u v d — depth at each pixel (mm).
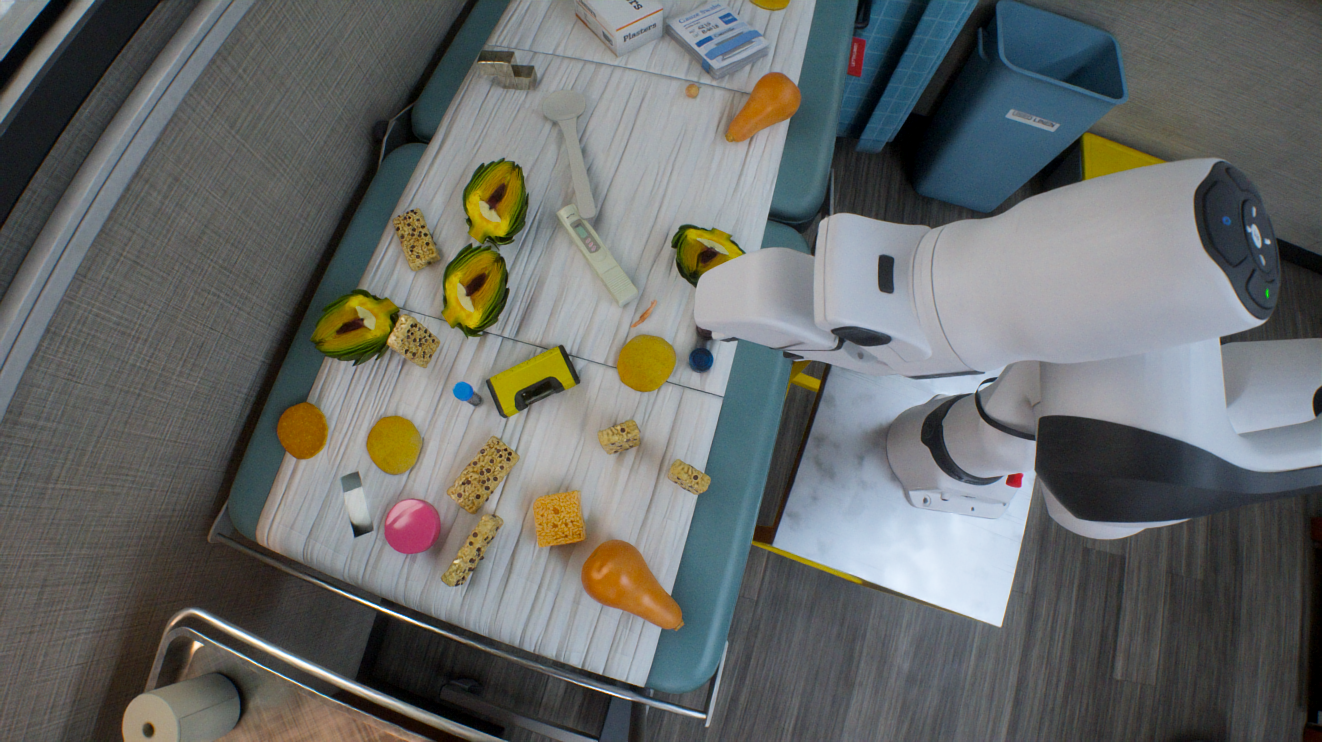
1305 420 336
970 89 1259
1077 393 259
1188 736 1133
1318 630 1192
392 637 1256
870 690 1211
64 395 419
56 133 353
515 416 609
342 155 725
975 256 245
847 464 771
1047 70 1276
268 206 619
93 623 481
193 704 359
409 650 1247
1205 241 164
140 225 459
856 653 1239
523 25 792
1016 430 533
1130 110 1314
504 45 779
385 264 669
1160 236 174
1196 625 1220
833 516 749
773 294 308
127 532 513
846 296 264
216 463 633
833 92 752
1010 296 227
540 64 765
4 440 370
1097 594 1259
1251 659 1182
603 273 643
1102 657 1210
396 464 583
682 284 656
